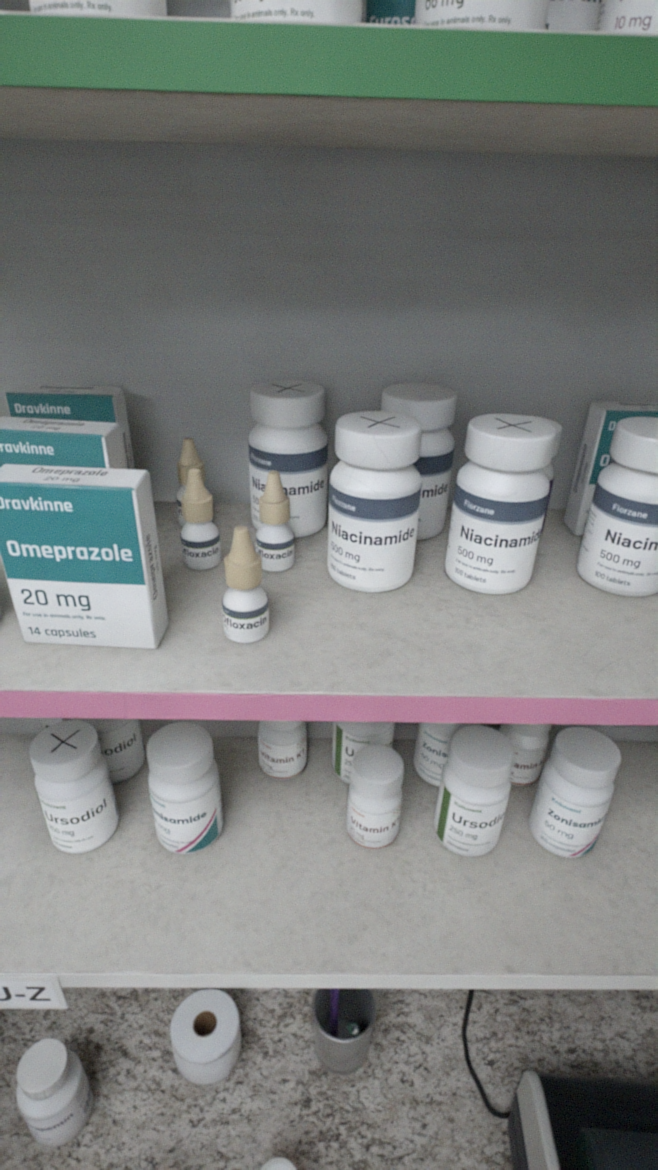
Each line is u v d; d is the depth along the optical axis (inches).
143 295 18.15
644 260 17.80
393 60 7.74
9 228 17.27
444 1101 30.74
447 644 14.41
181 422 20.03
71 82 7.82
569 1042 33.03
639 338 18.86
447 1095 30.95
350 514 15.19
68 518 12.41
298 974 18.20
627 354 19.09
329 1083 31.24
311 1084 31.19
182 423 20.05
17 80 7.81
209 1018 32.14
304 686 13.06
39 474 12.50
